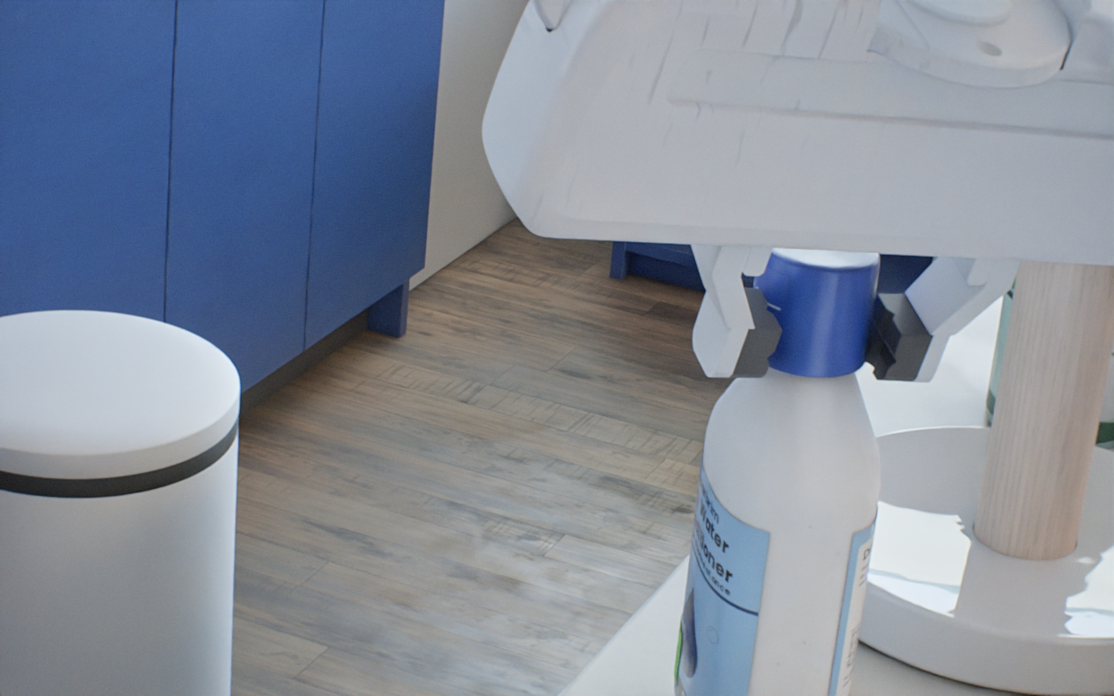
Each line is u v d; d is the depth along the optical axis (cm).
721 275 64.3
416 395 307.9
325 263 293.7
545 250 353.5
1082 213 65.3
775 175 61.8
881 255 346.6
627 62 58.6
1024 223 65.0
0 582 196.5
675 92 59.9
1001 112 62.9
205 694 208.3
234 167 268.6
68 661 198.9
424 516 280.2
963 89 62.2
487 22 338.2
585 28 58.1
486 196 351.7
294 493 282.2
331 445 293.7
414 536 275.9
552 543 277.3
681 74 59.6
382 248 306.7
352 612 260.0
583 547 277.1
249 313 279.5
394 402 305.5
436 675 250.4
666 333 331.4
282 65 272.9
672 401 312.9
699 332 67.4
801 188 62.3
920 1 60.9
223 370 206.1
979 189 63.9
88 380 200.9
